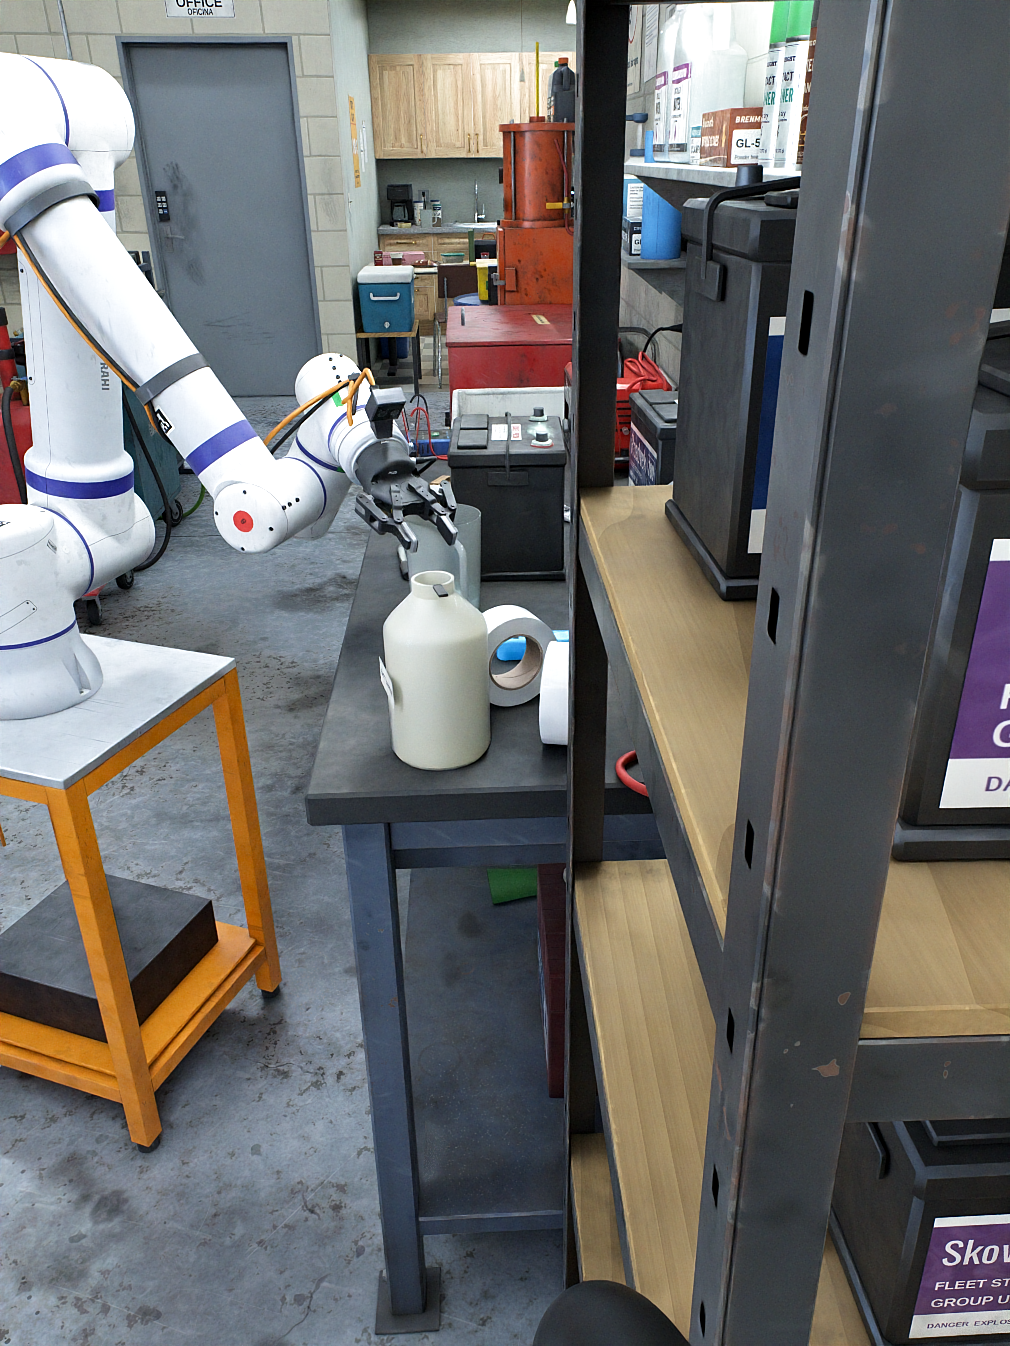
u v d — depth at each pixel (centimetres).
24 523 151.5
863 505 25.3
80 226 130.0
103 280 130.8
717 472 64.3
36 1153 176.1
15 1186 170.7
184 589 403.7
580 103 71.1
